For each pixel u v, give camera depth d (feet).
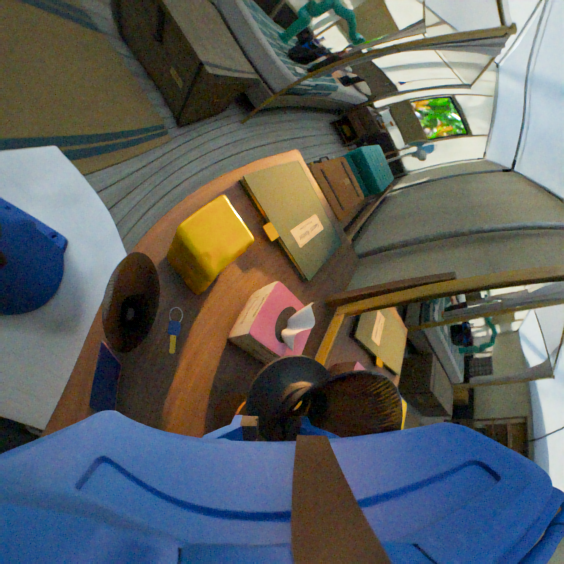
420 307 1.325
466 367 0.932
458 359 0.977
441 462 0.219
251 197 1.019
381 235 3.369
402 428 0.896
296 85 1.171
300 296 1.551
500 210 2.559
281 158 1.184
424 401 0.930
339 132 5.740
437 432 0.308
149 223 1.053
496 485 0.168
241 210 0.982
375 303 1.532
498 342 0.924
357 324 1.522
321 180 2.358
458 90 3.114
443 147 6.511
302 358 0.568
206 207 0.540
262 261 1.203
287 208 1.289
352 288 2.510
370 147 3.446
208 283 0.714
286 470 0.166
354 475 0.181
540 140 1.992
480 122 4.683
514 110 2.163
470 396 0.841
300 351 1.175
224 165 2.134
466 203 3.072
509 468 0.197
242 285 1.072
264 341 0.942
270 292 0.984
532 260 1.700
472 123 4.900
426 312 1.272
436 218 3.043
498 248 2.015
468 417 0.791
